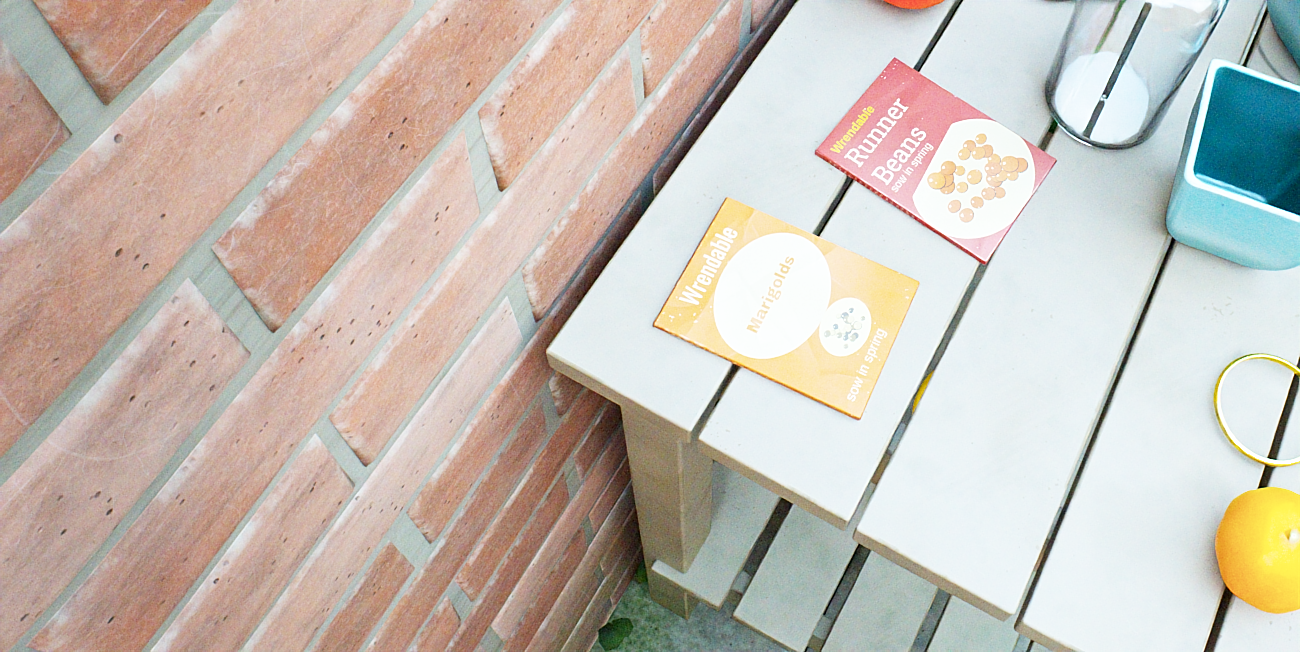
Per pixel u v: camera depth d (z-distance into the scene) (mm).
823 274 682
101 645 393
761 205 705
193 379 381
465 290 552
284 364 431
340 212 421
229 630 475
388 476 566
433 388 575
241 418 418
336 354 464
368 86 405
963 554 614
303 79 369
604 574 1148
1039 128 761
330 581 552
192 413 388
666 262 678
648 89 658
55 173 291
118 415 351
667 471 848
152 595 409
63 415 331
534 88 521
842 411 642
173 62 315
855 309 673
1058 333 687
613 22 568
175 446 387
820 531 1125
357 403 498
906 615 1095
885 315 674
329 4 364
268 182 379
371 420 518
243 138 353
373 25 391
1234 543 597
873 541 615
